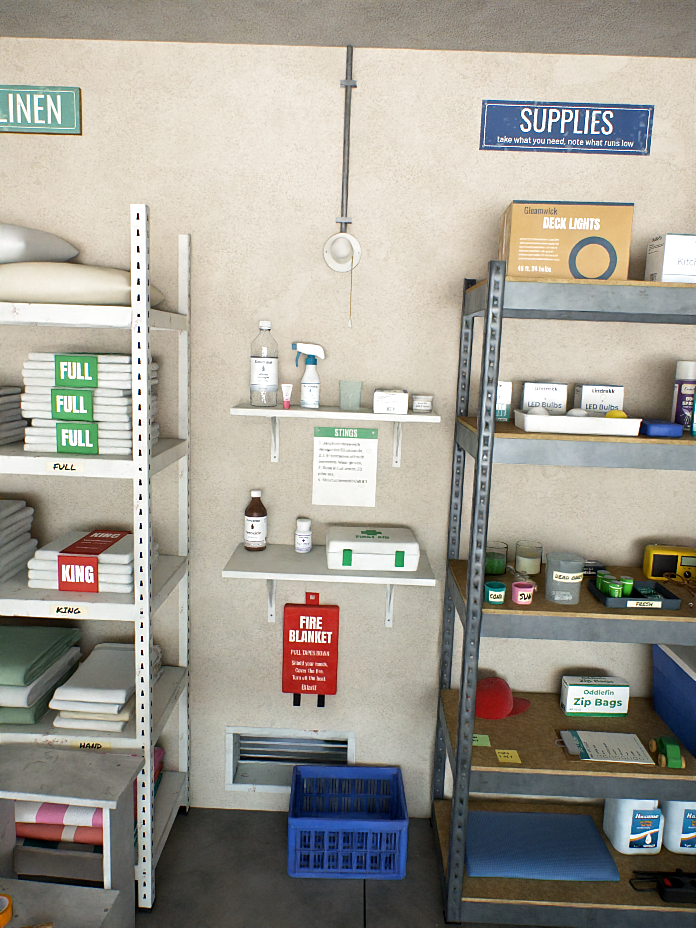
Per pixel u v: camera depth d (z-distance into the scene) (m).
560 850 2.111
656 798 1.900
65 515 2.274
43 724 1.951
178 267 2.132
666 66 2.026
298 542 2.176
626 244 1.773
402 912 2.004
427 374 2.179
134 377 1.739
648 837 2.140
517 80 2.040
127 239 2.134
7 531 1.977
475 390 2.183
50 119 2.067
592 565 2.125
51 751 1.859
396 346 2.167
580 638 1.834
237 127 2.077
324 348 2.173
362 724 2.366
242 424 2.215
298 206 2.108
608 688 2.171
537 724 2.127
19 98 2.059
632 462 1.758
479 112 2.056
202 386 2.199
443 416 2.198
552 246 1.787
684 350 2.151
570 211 1.771
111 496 2.261
